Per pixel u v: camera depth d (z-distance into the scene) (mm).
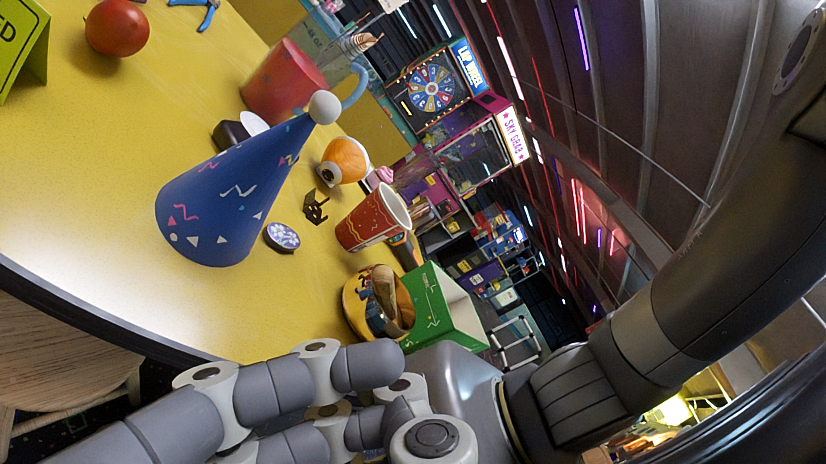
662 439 3099
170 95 217
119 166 142
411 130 2434
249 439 71
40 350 150
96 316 95
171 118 208
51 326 172
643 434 4089
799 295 81
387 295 287
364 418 90
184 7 295
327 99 164
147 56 200
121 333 108
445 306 385
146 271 135
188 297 156
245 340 181
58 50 105
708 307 126
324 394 85
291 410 76
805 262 73
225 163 164
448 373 225
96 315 95
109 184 131
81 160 114
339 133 725
